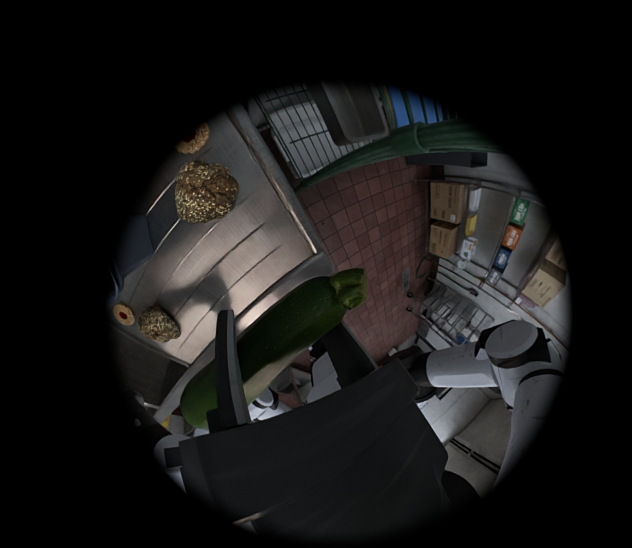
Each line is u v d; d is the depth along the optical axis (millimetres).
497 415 1487
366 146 112
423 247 1840
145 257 102
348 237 1230
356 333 2391
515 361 85
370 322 2392
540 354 59
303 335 71
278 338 68
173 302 196
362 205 1071
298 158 494
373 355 3555
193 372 306
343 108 177
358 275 69
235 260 236
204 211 134
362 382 52
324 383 398
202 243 180
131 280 110
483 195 768
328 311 69
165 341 207
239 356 67
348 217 1098
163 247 134
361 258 1460
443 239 1365
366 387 51
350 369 78
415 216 1398
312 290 68
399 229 1429
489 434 1274
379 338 3031
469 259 1359
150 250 112
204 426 61
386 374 60
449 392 2869
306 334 72
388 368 64
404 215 1326
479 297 1632
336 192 907
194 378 69
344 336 88
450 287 2146
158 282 156
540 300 561
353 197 989
